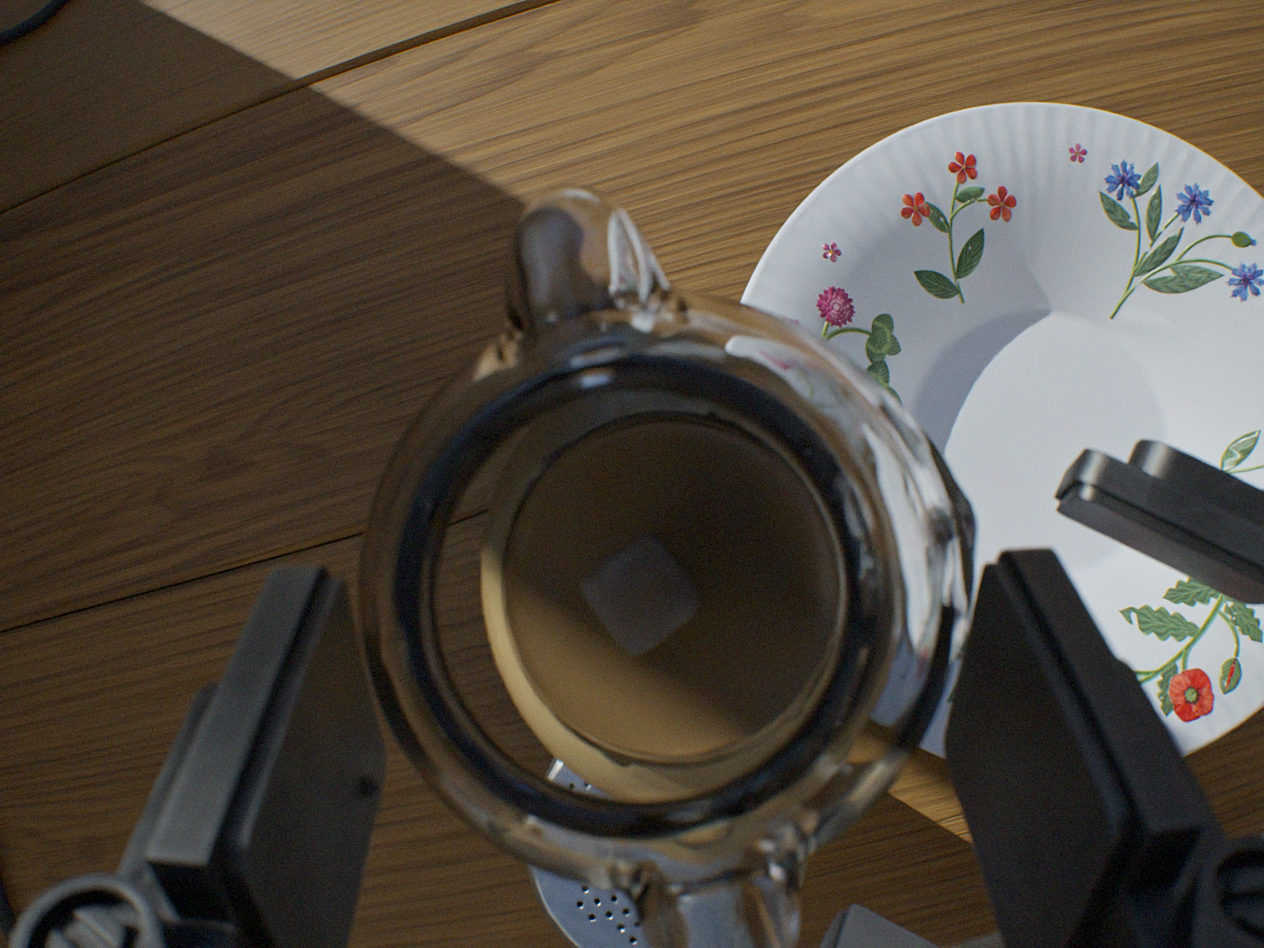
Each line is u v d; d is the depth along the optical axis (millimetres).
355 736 103
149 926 65
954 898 300
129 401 372
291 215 375
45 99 407
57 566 366
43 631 362
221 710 81
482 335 355
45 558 367
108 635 357
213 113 390
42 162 400
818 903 306
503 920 320
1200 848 74
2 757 356
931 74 348
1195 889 65
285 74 387
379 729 113
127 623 357
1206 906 63
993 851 96
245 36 394
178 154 389
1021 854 88
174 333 374
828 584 141
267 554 354
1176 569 154
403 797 331
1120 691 80
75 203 393
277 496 356
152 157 391
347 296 365
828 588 141
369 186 372
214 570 357
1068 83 340
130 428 370
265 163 381
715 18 363
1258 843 67
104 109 400
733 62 359
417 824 329
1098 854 72
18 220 397
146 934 64
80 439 373
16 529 371
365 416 356
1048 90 340
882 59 351
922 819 306
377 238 368
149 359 374
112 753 349
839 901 306
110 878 68
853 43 354
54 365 381
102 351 378
